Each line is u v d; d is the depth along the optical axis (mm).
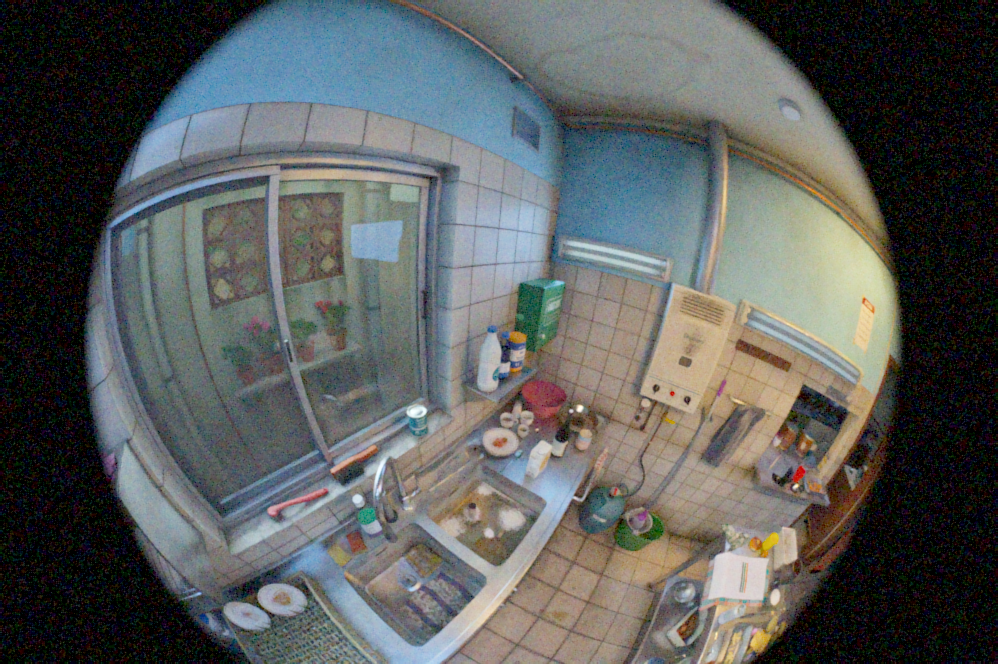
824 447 980
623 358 1381
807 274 527
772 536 415
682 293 909
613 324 1364
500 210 926
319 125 312
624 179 1057
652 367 1087
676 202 937
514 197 970
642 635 626
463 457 1190
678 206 938
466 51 452
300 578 419
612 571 1190
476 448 1220
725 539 598
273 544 421
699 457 1183
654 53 313
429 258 847
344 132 368
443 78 468
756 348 843
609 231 1214
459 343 988
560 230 1378
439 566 840
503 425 1399
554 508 942
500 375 1112
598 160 1094
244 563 295
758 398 878
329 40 170
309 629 263
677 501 1326
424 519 847
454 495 1076
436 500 948
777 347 758
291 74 176
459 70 486
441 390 1077
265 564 372
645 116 796
